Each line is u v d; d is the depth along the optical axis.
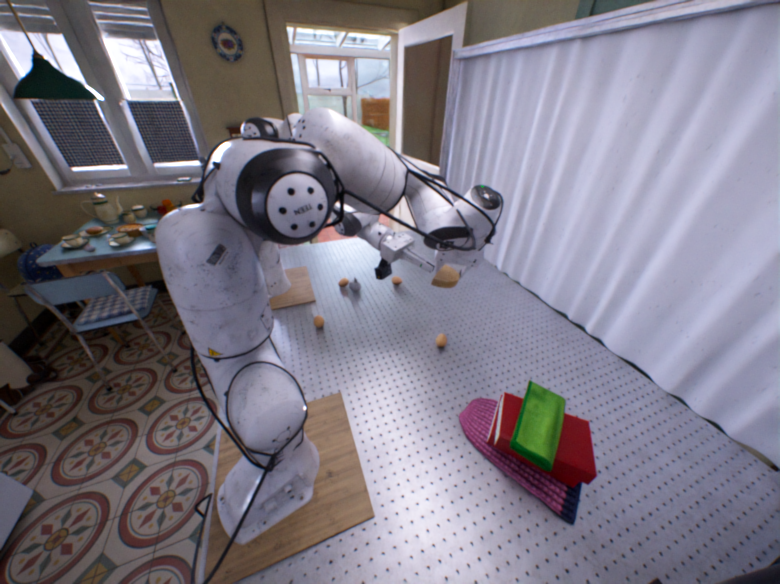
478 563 0.544
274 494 0.571
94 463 1.437
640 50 0.779
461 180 1.661
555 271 1.173
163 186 2.298
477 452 0.716
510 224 1.354
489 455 0.697
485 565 0.542
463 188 1.643
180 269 0.306
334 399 0.826
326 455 0.697
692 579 0.530
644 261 0.878
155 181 2.346
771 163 0.616
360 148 0.370
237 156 0.297
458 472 0.677
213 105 2.155
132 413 1.665
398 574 0.530
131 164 2.245
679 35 0.708
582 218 1.022
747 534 0.586
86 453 1.476
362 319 1.140
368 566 0.539
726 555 0.559
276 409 0.394
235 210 0.305
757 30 0.596
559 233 1.133
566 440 0.637
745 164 0.644
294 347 1.008
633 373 0.931
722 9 0.615
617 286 0.957
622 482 0.664
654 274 0.846
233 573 0.522
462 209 0.578
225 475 0.657
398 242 0.938
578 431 0.655
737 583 0.385
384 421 0.781
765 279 0.648
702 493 0.647
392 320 1.139
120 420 1.628
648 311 0.883
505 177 1.330
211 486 0.646
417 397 0.845
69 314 2.374
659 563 0.548
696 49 0.684
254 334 0.385
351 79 4.791
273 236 0.297
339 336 1.057
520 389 0.874
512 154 1.267
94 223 2.126
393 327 1.103
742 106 0.638
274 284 1.228
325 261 1.539
